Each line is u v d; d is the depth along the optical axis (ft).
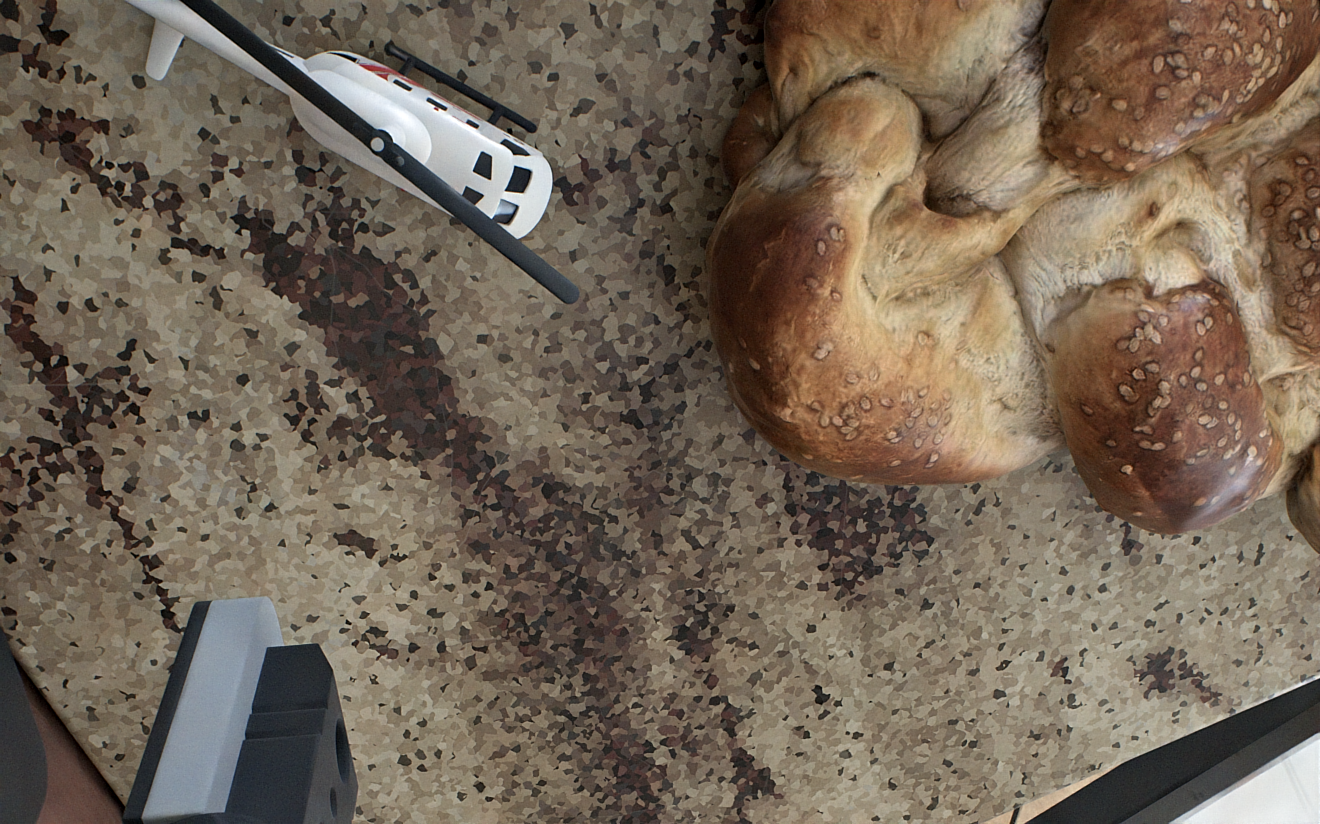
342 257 1.216
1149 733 1.644
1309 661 1.637
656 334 1.301
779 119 1.173
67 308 1.193
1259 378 1.216
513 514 1.361
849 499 1.422
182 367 1.235
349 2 1.123
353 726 1.439
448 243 1.227
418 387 1.283
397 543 1.352
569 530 1.380
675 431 1.351
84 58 1.107
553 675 1.455
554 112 1.192
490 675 1.441
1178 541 1.522
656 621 1.447
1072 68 1.060
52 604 1.316
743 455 1.376
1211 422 1.167
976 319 1.178
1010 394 1.225
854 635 1.501
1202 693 1.630
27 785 0.558
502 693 1.454
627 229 1.250
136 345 1.219
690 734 1.522
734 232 1.150
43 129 1.125
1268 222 1.146
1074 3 1.052
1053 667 1.571
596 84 1.187
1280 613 1.595
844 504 1.423
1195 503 1.225
